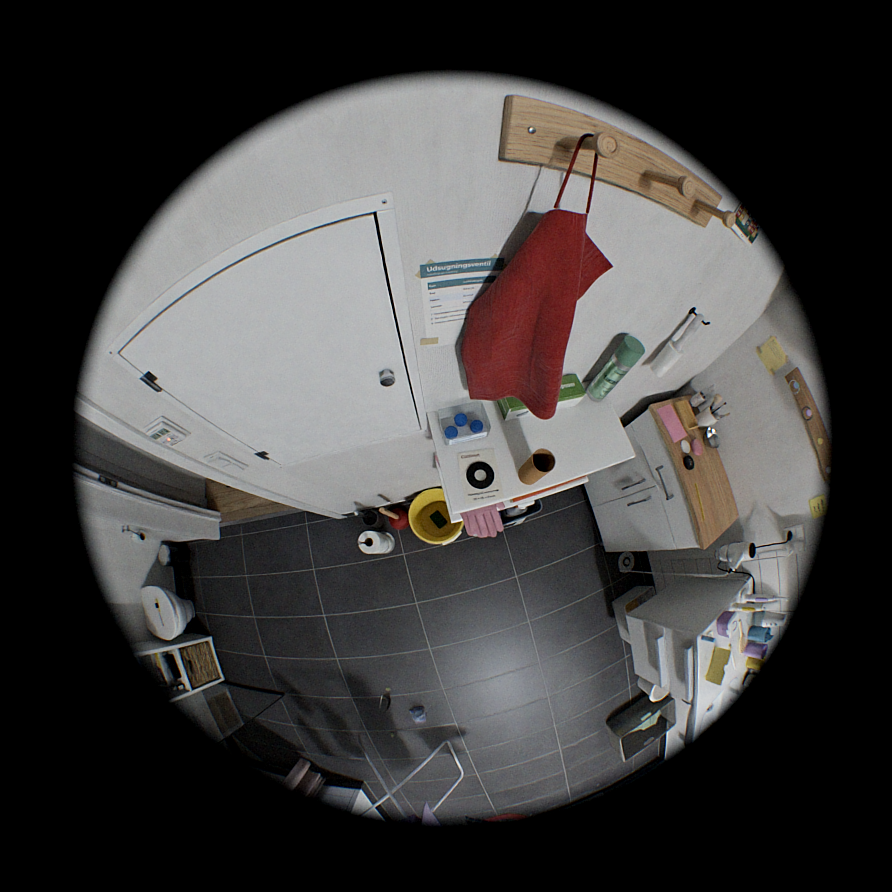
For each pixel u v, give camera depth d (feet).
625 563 4.385
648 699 2.882
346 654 3.751
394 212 0.561
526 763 2.623
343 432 1.762
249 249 0.481
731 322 1.375
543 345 1.000
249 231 0.439
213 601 3.814
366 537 3.739
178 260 0.363
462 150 0.407
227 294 0.577
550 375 1.094
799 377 0.930
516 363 1.210
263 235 0.465
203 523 4.016
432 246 0.732
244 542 4.458
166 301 0.437
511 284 0.781
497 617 4.132
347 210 0.508
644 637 2.520
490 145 0.394
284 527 4.657
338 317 0.890
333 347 1.029
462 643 3.938
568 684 3.483
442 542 3.870
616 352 1.479
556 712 3.214
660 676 1.890
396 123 0.292
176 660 2.055
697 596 2.279
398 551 4.586
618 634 3.837
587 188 0.528
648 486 2.955
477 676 3.662
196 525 3.771
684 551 3.167
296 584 4.229
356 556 4.520
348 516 4.794
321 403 1.376
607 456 1.763
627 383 2.261
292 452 1.801
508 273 0.766
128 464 2.413
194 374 0.788
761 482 1.682
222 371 0.866
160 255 0.299
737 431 2.025
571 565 4.472
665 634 2.095
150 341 0.508
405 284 0.864
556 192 0.558
